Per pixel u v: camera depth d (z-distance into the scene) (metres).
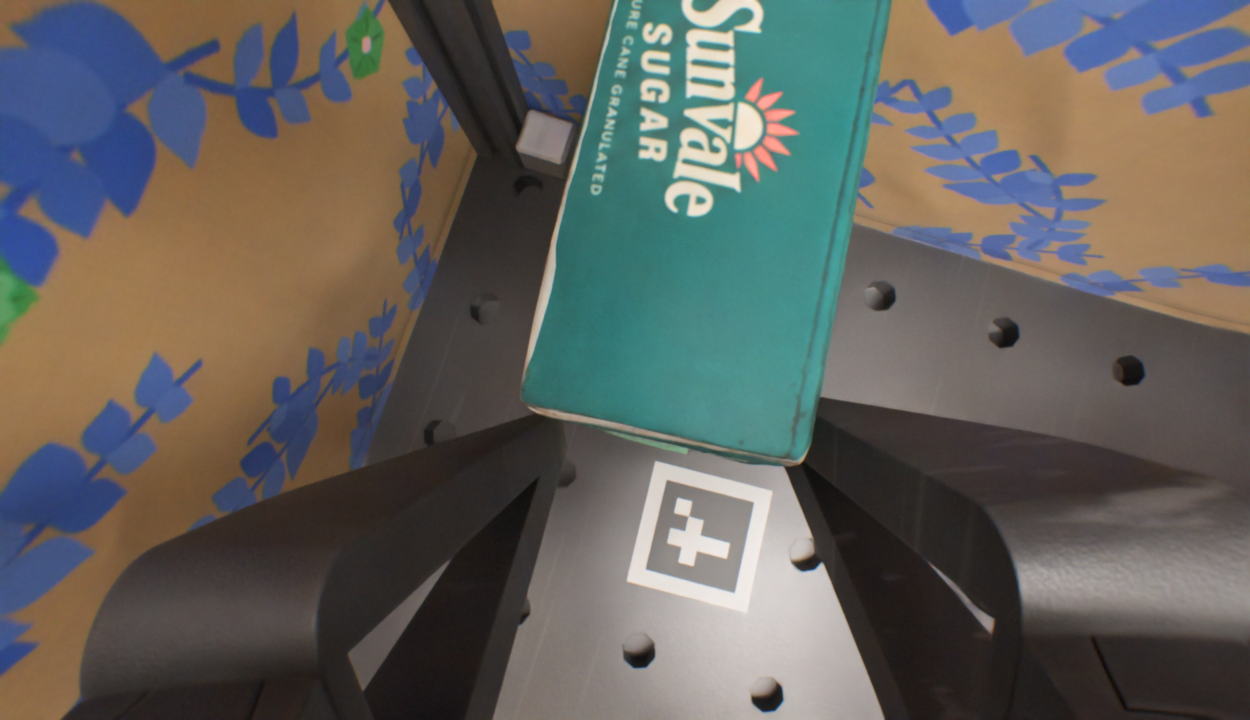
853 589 0.093
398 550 0.068
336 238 0.191
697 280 0.087
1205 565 0.051
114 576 0.148
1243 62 0.143
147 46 0.116
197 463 0.162
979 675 0.081
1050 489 0.057
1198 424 0.258
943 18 0.149
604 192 0.089
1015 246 0.246
